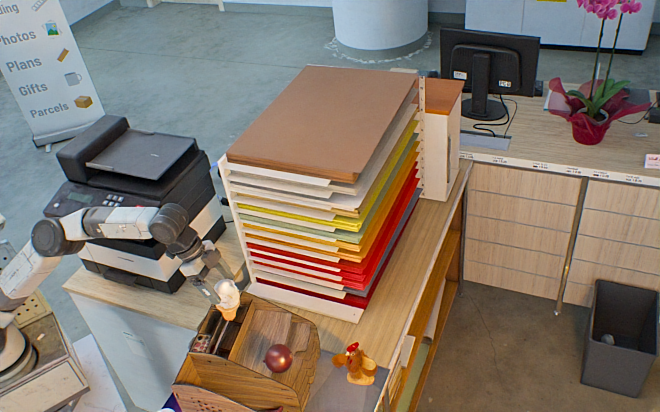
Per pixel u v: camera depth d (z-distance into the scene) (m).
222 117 4.918
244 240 1.966
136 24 6.892
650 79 4.566
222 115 4.945
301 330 1.701
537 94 2.797
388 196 1.935
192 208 2.088
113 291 2.139
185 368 1.536
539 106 2.738
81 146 2.005
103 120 2.132
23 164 4.716
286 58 5.666
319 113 1.881
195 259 1.373
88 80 4.729
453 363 2.796
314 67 2.144
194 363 1.577
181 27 6.642
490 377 2.713
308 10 6.417
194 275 1.377
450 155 2.339
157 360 2.289
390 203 1.984
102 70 5.975
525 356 2.777
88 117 4.910
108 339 2.358
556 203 2.528
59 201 2.010
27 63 4.508
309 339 1.722
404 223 2.164
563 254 2.686
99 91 5.599
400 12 5.135
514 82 2.589
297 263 1.949
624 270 2.602
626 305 2.684
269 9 6.615
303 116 1.879
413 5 5.166
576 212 2.512
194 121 4.923
